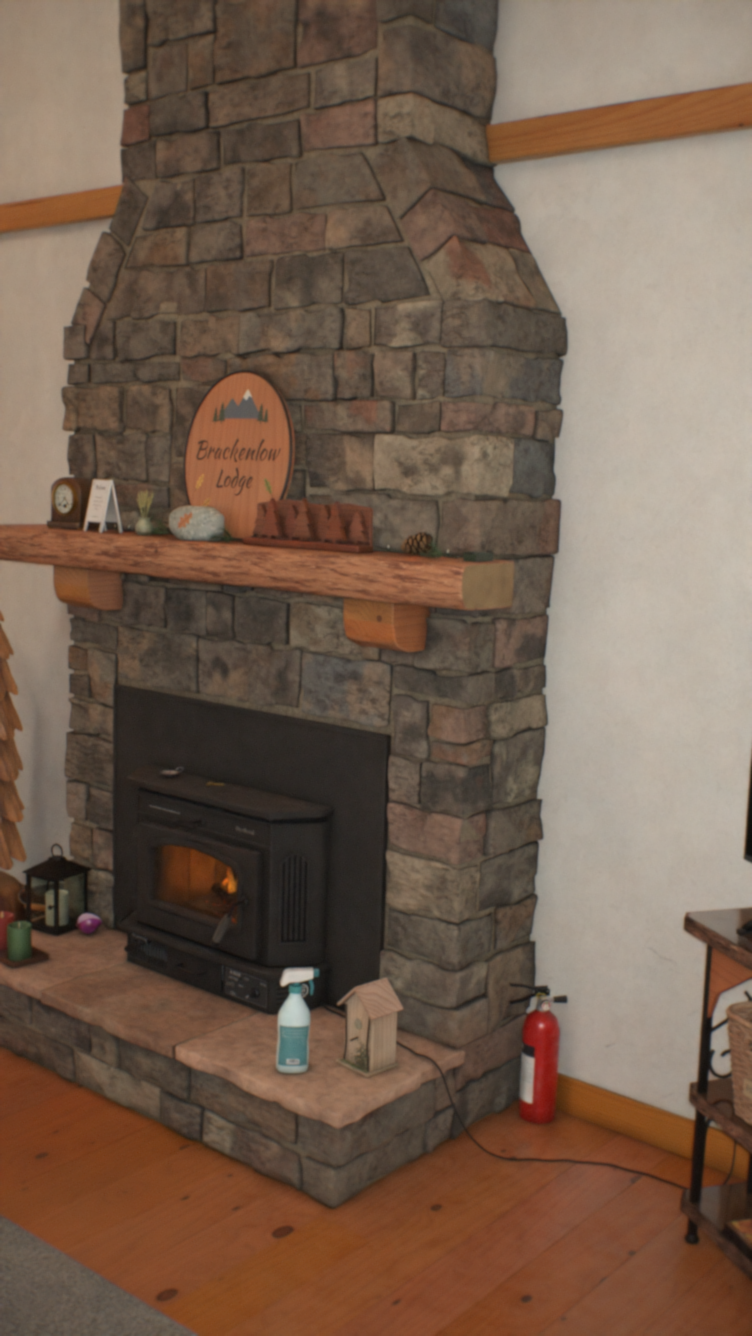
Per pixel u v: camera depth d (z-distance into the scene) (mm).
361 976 3935
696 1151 3295
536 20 3735
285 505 3819
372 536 3769
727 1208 3293
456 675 3646
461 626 3600
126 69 4221
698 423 3541
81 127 4963
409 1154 3663
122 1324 2931
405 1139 3654
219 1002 4031
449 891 3716
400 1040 3802
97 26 4860
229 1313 2997
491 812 3752
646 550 3670
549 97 3731
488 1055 3908
